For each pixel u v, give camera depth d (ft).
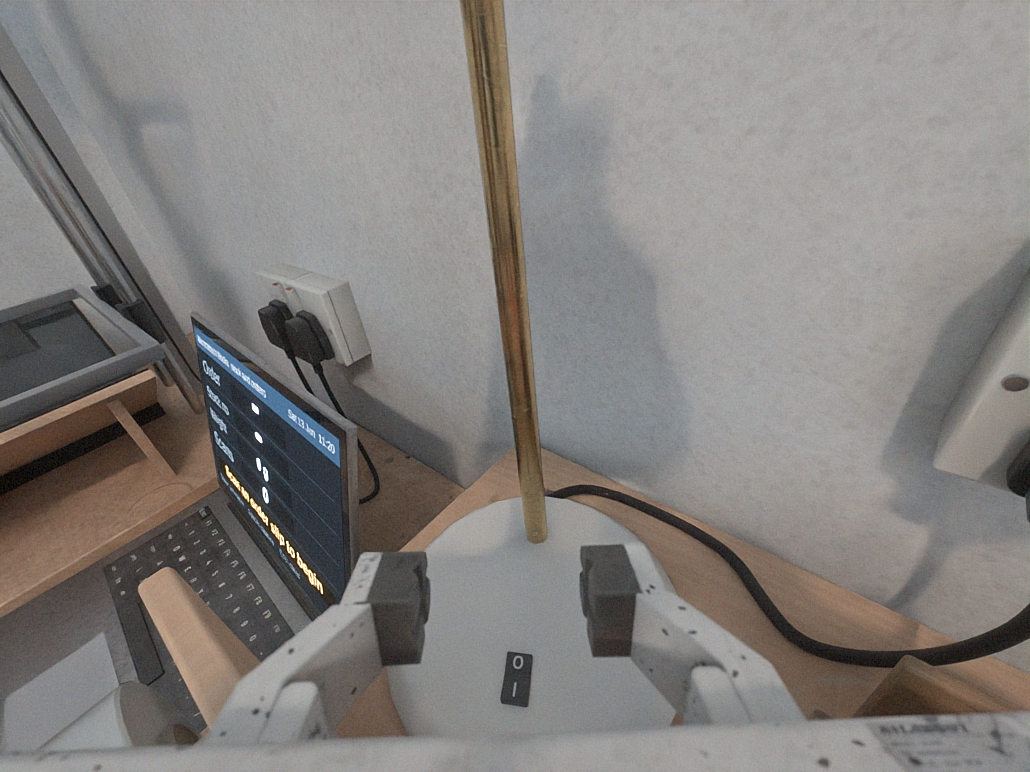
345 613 0.284
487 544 0.849
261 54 1.180
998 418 0.487
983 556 0.671
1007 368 0.462
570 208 0.821
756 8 0.527
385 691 0.742
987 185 0.482
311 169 1.303
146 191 2.454
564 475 1.090
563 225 0.849
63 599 1.445
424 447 1.793
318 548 1.143
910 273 0.559
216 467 1.731
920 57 0.467
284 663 0.249
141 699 0.514
